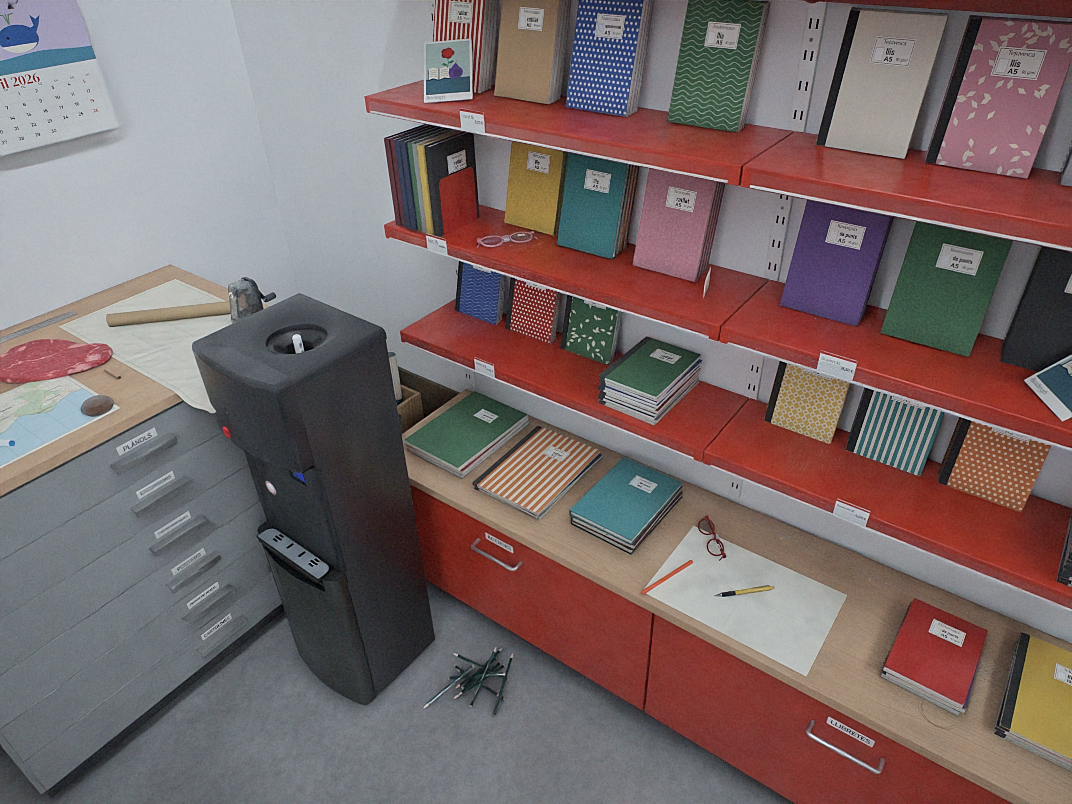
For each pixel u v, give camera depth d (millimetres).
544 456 2033
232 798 1837
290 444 1495
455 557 2086
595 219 1634
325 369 1494
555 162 1693
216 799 1836
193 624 1955
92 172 2006
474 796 1829
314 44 2034
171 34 2053
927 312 1303
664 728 1963
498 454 2081
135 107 2040
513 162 1759
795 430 1613
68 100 1859
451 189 1737
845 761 1526
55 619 1634
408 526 1897
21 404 1658
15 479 1462
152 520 1751
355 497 1697
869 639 1560
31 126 1814
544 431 2124
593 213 1633
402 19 1812
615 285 1543
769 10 1317
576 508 1825
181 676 1981
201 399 1681
